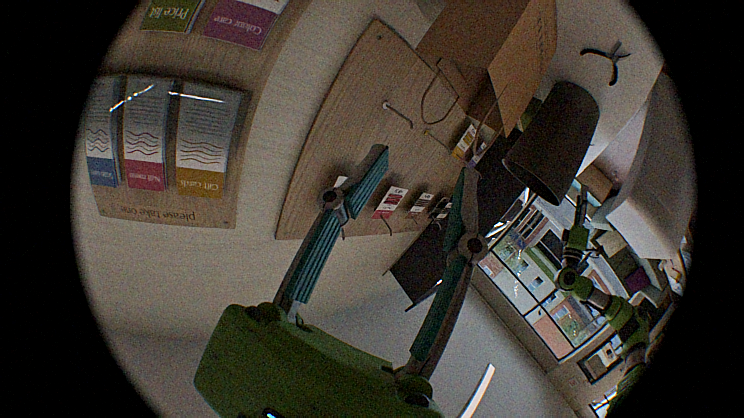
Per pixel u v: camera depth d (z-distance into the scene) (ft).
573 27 0.355
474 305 7.880
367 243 2.601
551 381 3.984
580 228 1.005
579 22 0.282
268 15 0.463
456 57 0.526
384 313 5.320
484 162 2.714
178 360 1.018
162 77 0.298
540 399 2.975
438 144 1.910
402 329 5.064
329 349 0.189
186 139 0.573
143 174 0.439
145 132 0.359
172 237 0.825
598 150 1.089
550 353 4.867
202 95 0.516
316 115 1.063
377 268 3.553
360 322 4.636
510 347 6.017
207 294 1.379
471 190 0.361
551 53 0.632
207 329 1.742
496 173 2.568
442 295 0.244
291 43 0.692
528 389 3.652
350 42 0.855
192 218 0.867
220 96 0.586
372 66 0.994
